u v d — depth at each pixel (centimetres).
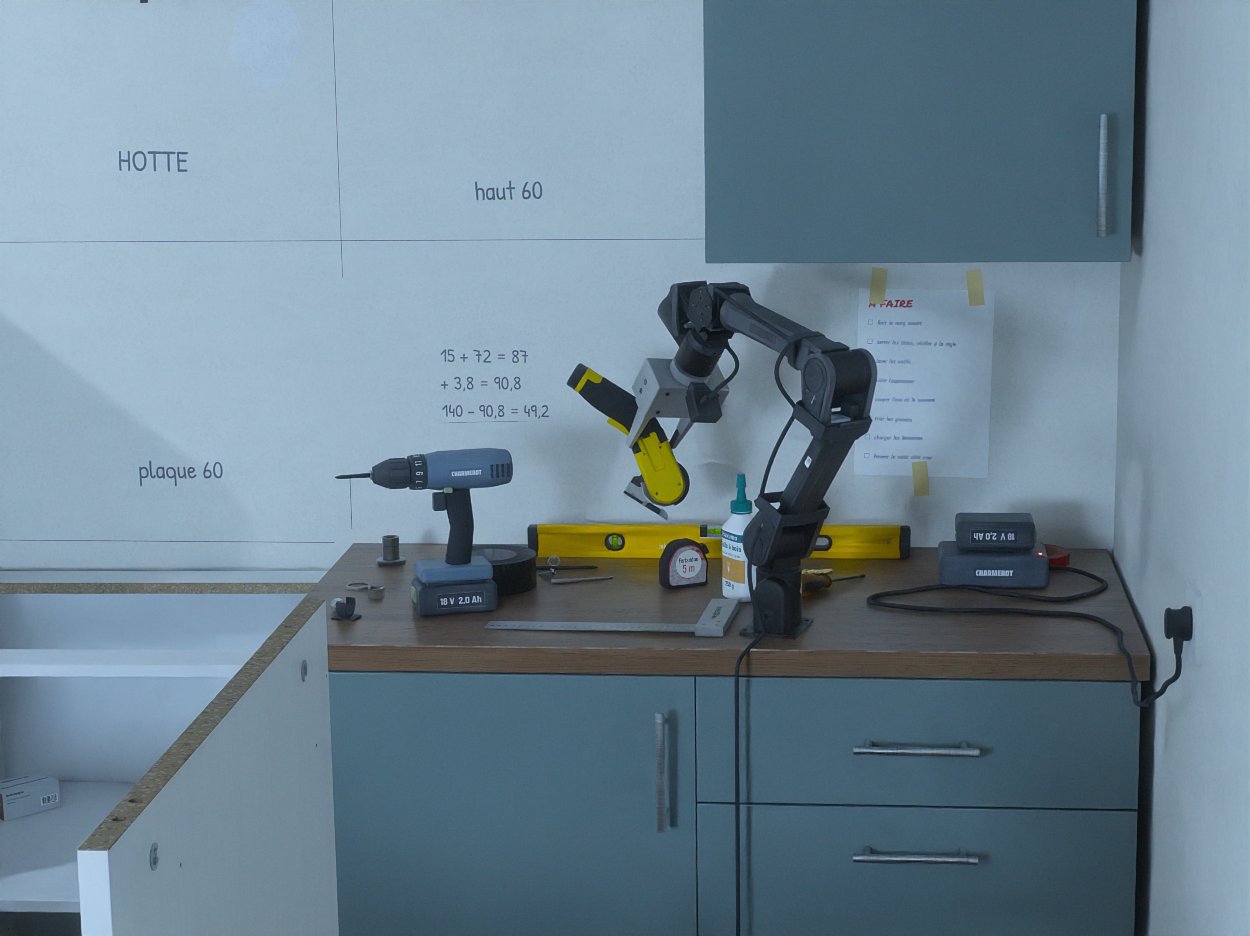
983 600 360.0
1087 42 342.1
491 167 389.0
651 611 356.6
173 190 394.6
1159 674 328.9
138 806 143.1
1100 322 384.5
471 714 341.3
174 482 404.2
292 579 394.3
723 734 338.3
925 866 339.3
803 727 337.0
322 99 389.4
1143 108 351.3
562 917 345.9
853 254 351.0
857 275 386.7
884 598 362.0
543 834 343.7
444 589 355.2
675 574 368.5
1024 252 348.6
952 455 390.7
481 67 386.0
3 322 401.7
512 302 392.9
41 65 392.7
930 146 347.0
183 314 398.5
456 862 345.8
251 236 394.9
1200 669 288.4
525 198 389.3
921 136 346.8
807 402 328.5
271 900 173.4
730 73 347.7
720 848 341.6
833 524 394.9
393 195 391.3
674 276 389.5
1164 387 324.8
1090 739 333.5
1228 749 265.8
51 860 373.8
